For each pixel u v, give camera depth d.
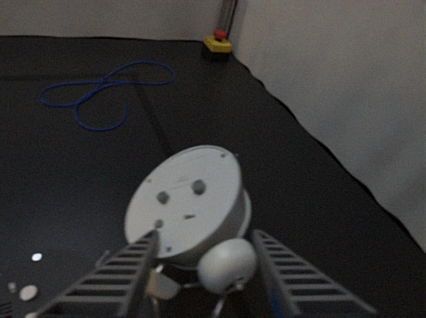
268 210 0.414
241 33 0.775
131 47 0.707
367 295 0.348
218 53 0.746
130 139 0.455
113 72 0.591
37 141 0.405
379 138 0.466
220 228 0.173
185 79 0.650
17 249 0.290
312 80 0.578
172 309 0.283
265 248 0.160
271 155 0.514
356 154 0.513
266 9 0.668
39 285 0.227
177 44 0.792
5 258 0.280
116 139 0.447
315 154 0.551
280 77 0.662
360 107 0.495
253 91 0.688
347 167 0.536
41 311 0.104
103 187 0.373
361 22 0.451
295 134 0.588
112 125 0.470
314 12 0.541
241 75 0.740
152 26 0.747
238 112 0.598
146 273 0.144
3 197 0.328
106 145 0.432
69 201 0.346
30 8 0.592
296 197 0.448
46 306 0.106
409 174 0.431
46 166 0.376
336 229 0.418
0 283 0.221
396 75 0.425
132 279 0.127
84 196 0.356
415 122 0.414
